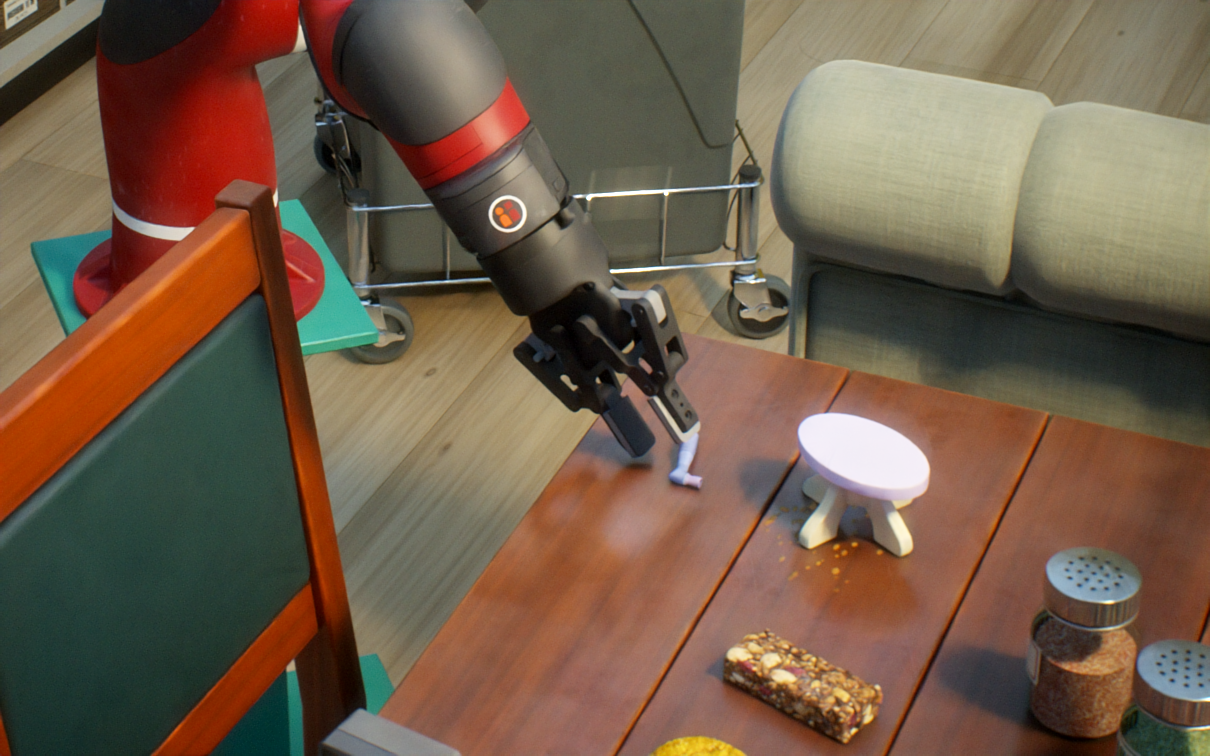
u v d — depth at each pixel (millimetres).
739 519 1823
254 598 1972
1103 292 1972
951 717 1644
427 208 3327
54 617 1756
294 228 2478
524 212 1778
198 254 1882
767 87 4069
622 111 3291
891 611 1735
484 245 1787
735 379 1973
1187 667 1526
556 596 1752
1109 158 1960
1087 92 4043
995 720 1641
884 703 1656
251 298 1949
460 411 3317
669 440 1906
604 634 1718
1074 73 4098
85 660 1791
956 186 1991
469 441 3260
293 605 2034
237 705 1975
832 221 2041
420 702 1662
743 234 3380
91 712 1801
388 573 3035
